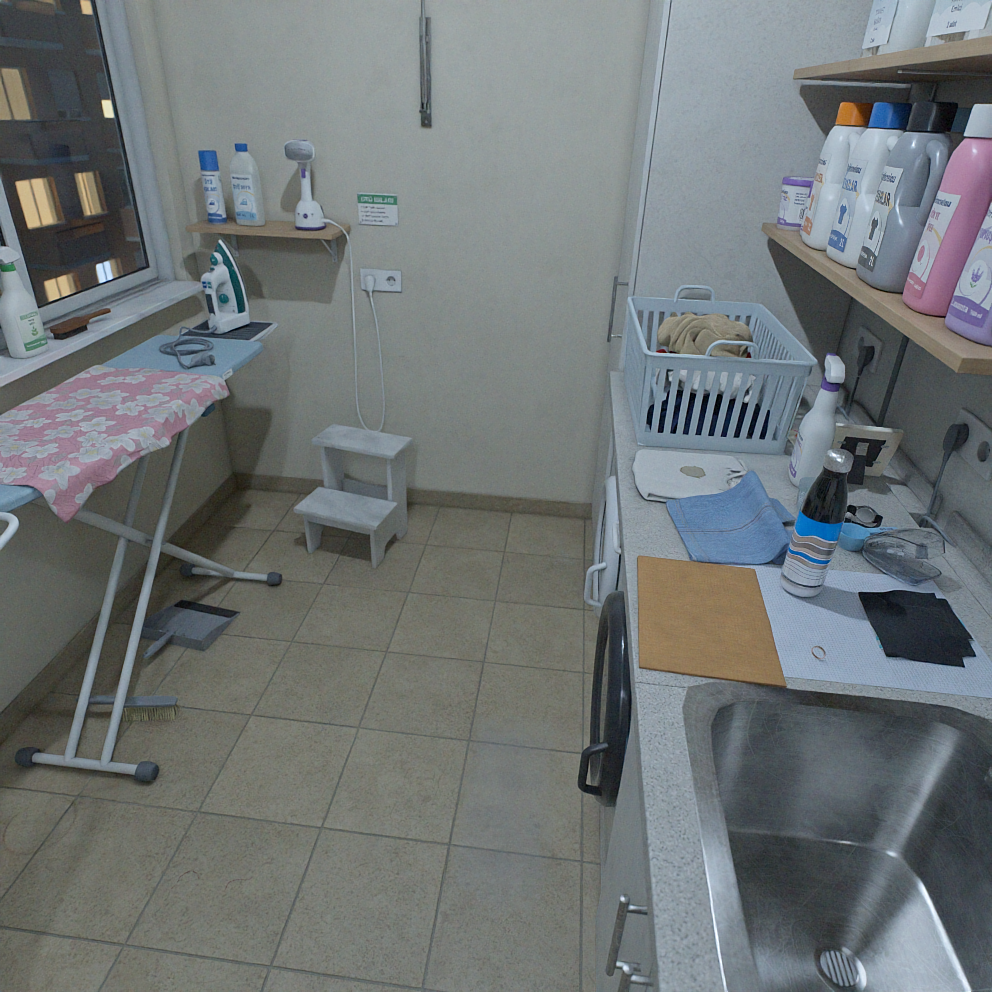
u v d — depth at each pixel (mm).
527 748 2016
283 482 3235
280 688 2188
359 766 1943
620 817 1244
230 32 2385
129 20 2314
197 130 2548
